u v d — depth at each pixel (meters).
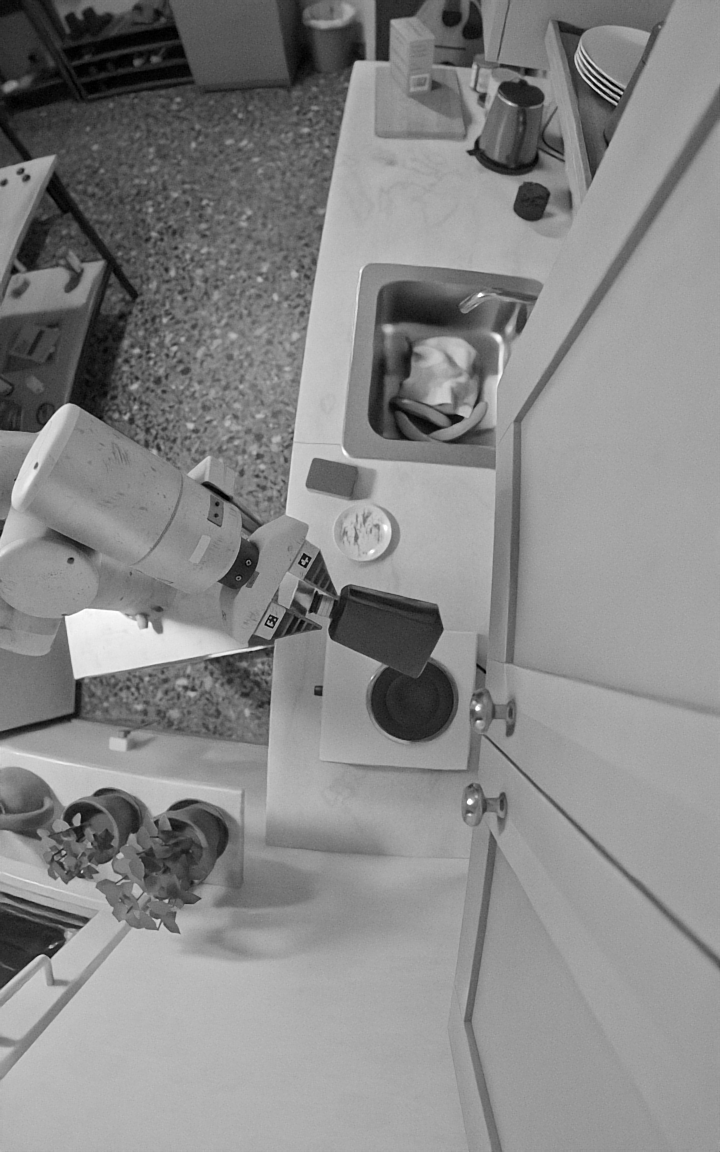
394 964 0.601
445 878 0.881
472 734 0.995
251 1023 0.454
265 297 2.020
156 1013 0.440
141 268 2.035
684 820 0.144
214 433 1.966
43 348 1.677
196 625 1.017
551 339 0.323
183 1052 0.389
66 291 1.709
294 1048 0.423
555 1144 0.175
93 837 0.645
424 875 0.891
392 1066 0.406
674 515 0.184
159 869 0.567
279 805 0.980
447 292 1.104
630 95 0.383
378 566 1.021
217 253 2.041
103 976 0.482
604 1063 0.161
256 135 2.113
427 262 1.081
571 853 0.232
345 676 0.940
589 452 0.276
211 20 1.652
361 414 1.044
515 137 0.948
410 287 1.097
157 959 0.543
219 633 1.016
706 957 0.115
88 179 2.093
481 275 1.077
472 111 1.134
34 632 0.624
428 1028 0.470
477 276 1.077
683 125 0.135
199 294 2.021
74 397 1.697
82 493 0.353
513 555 0.427
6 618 0.594
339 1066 0.402
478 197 1.101
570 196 1.097
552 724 0.287
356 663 0.942
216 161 2.096
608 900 0.184
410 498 1.032
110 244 2.049
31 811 0.715
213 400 1.977
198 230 2.053
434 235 1.088
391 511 1.030
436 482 1.036
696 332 0.162
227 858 0.777
